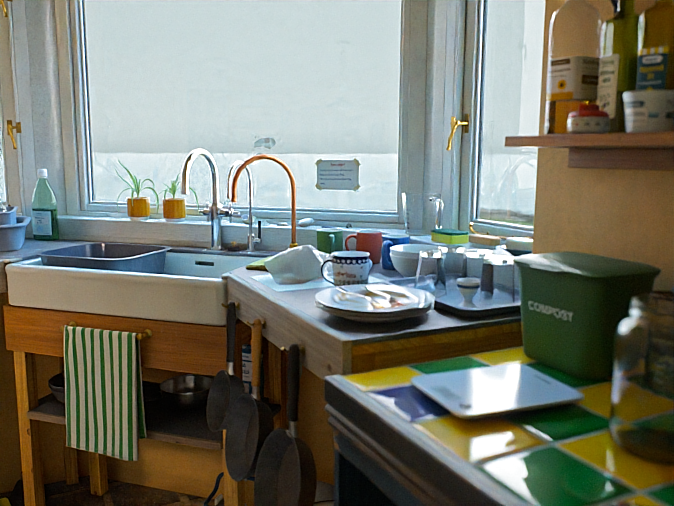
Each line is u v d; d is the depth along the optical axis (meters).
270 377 2.145
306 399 2.249
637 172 1.229
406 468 0.896
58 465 2.550
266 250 2.203
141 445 2.505
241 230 2.220
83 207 2.536
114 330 1.900
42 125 2.468
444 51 1.940
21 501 2.354
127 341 1.829
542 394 0.986
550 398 0.970
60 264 2.003
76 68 2.456
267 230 2.189
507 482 0.759
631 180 1.242
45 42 2.434
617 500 0.724
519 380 1.046
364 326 1.252
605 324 1.075
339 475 1.129
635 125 1.017
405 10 2.038
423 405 0.988
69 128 2.488
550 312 1.144
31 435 2.104
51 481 2.547
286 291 1.562
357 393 1.035
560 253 1.240
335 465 1.135
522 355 1.235
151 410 2.093
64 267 1.944
